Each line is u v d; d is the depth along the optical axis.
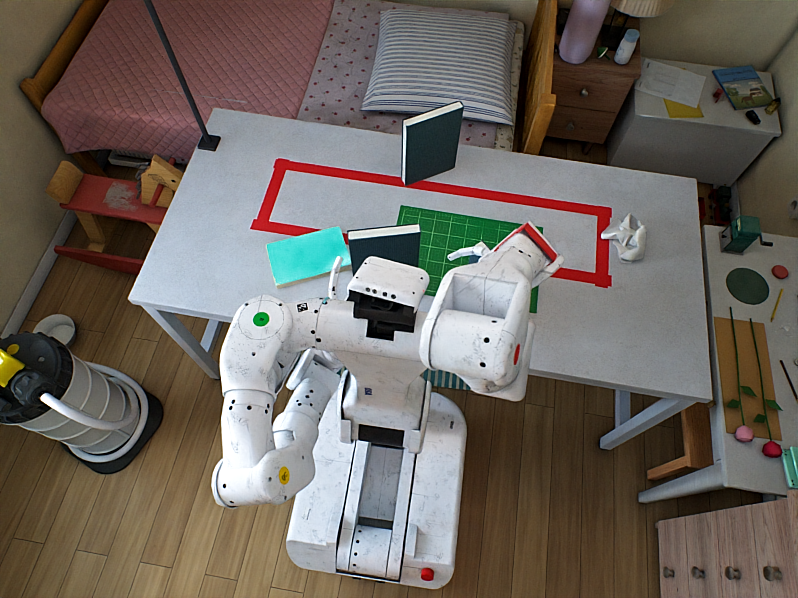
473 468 2.087
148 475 2.056
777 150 2.335
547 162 1.788
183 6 2.423
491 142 2.106
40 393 1.465
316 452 1.731
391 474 1.818
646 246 1.652
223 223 1.662
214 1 2.441
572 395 2.220
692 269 1.619
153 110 2.139
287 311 0.986
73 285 2.402
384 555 1.606
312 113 2.157
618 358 1.491
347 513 1.652
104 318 2.335
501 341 0.686
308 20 2.395
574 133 2.596
